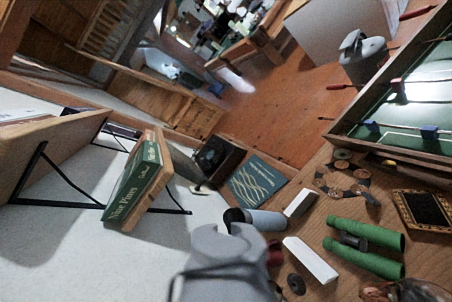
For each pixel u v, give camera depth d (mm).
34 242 336
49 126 355
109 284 322
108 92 4671
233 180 952
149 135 832
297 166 1410
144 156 433
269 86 2451
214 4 1928
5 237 322
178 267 420
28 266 295
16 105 976
